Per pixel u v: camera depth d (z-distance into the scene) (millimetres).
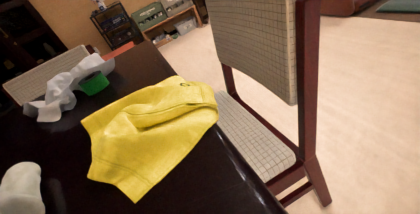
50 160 384
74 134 431
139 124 326
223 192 199
